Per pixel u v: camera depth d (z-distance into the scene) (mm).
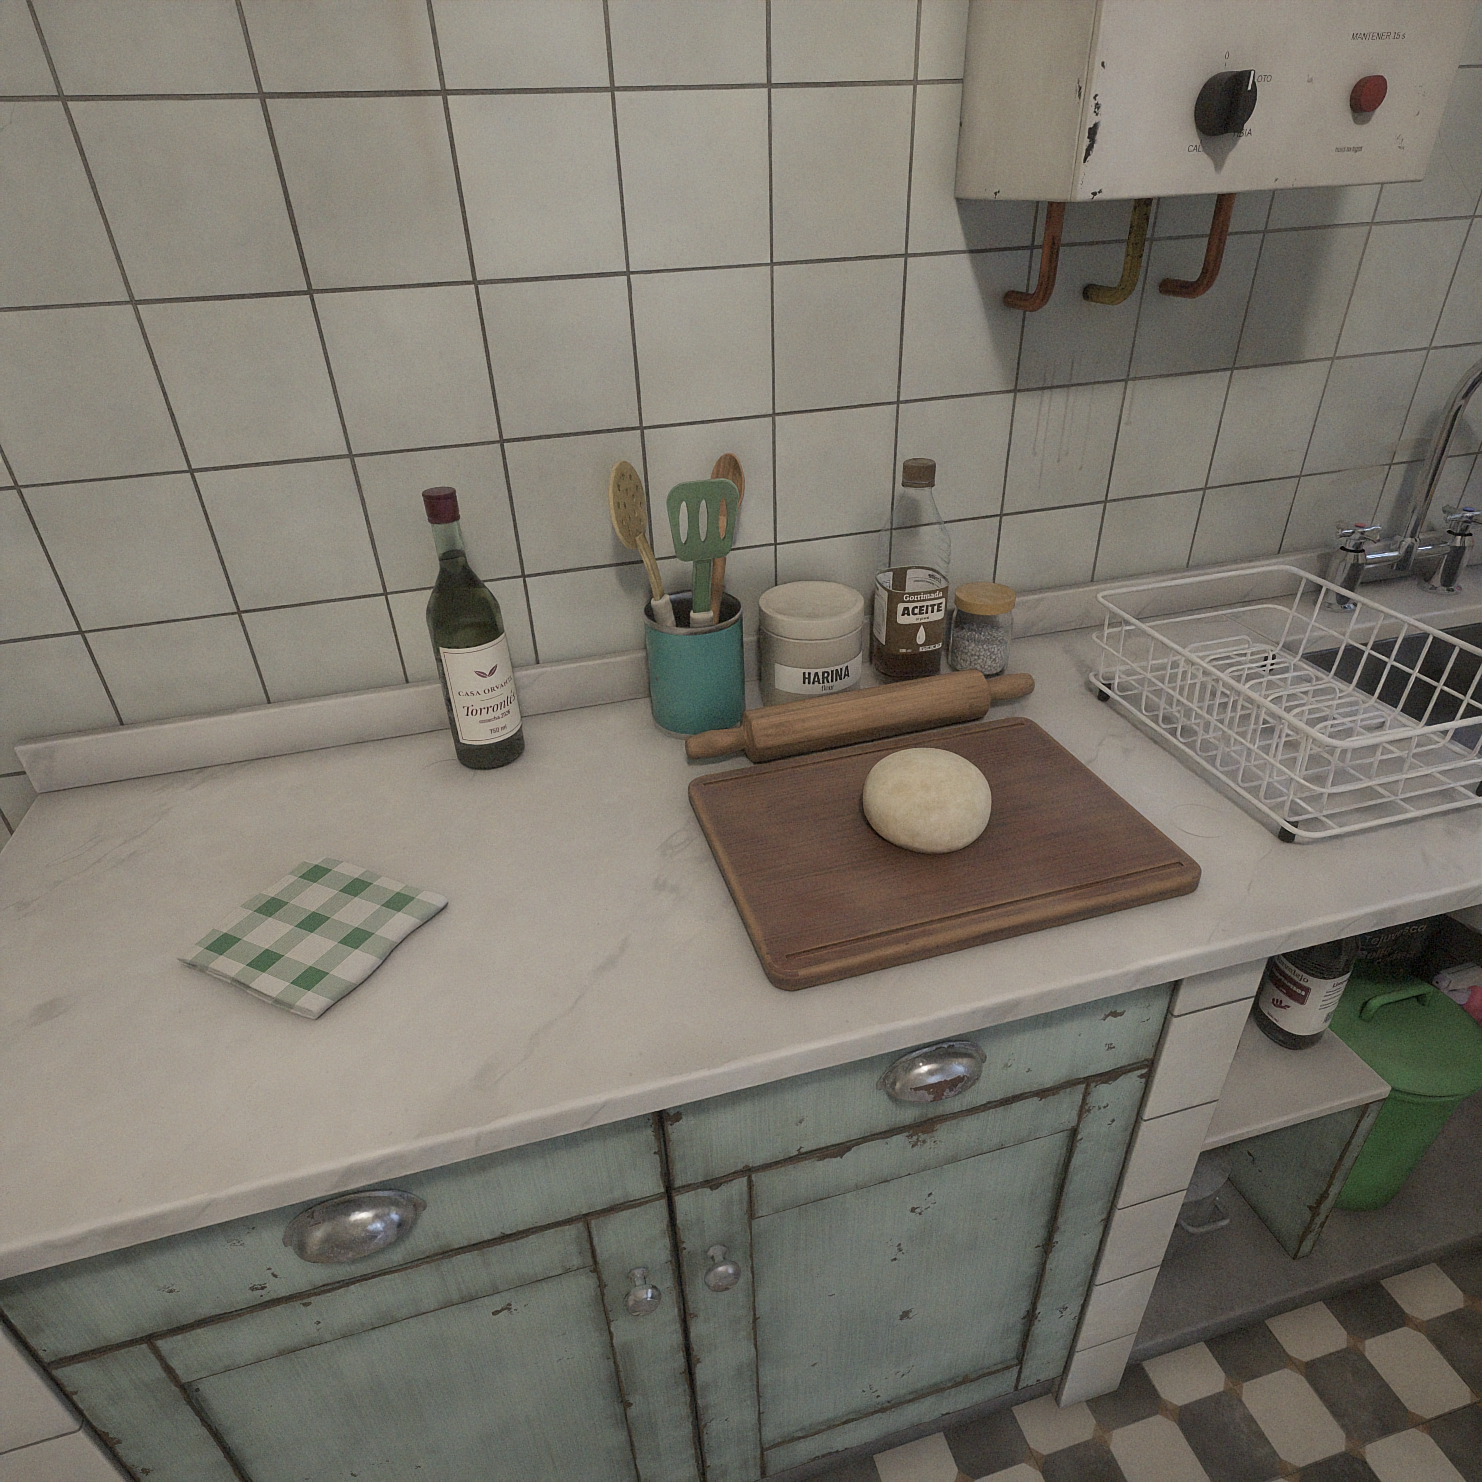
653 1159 780
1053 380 1118
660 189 911
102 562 944
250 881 882
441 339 925
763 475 1081
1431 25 803
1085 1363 1208
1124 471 1206
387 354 919
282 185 833
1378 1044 1296
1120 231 1051
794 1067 699
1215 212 999
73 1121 661
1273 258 1116
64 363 855
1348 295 1167
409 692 1079
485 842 921
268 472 943
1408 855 856
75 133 780
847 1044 703
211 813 981
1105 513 1230
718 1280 839
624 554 1084
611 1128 747
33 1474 759
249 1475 862
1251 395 1201
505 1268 800
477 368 946
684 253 944
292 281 869
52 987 774
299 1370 806
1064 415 1145
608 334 963
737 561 1125
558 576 1076
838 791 940
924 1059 799
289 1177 619
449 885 867
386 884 849
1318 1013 1195
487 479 1002
